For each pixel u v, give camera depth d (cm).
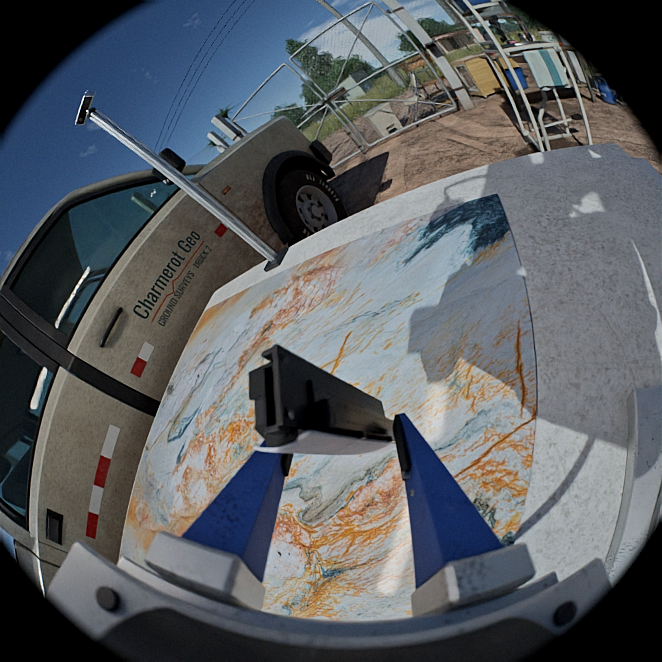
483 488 12.7
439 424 17.4
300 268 48.5
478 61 147.0
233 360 47.7
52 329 61.0
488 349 17.5
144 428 85.2
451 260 24.5
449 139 190.2
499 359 16.5
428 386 19.7
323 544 17.3
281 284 50.6
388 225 36.6
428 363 20.8
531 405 13.2
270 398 8.2
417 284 26.2
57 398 57.8
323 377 9.4
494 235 21.8
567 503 8.1
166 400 70.2
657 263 6.9
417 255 28.4
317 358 31.1
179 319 101.6
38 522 33.0
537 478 10.6
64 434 57.3
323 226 196.4
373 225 39.5
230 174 121.9
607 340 10.4
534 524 9.0
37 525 31.8
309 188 177.3
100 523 57.8
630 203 9.5
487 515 11.4
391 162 243.9
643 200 7.8
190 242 106.0
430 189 34.2
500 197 23.6
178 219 100.9
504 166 25.2
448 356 19.8
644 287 8.2
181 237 102.6
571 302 13.7
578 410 10.6
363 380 24.7
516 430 13.1
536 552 7.7
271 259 60.4
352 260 37.4
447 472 7.0
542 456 11.1
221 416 40.0
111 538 59.0
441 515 5.4
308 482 22.2
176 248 100.9
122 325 82.3
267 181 138.4
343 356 28.3
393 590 11.6
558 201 17.2
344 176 321.5
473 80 178.7
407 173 204.2
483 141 151.5
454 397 17.7
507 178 24.0
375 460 19.3
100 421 70.8
